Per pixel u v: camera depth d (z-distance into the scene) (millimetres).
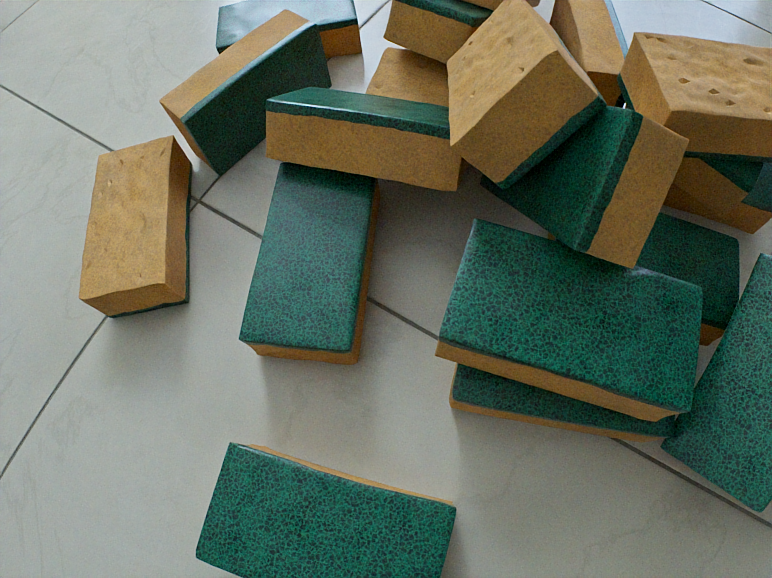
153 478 312
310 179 344
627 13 473
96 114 460
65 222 406
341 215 330
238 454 272
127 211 348
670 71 250
